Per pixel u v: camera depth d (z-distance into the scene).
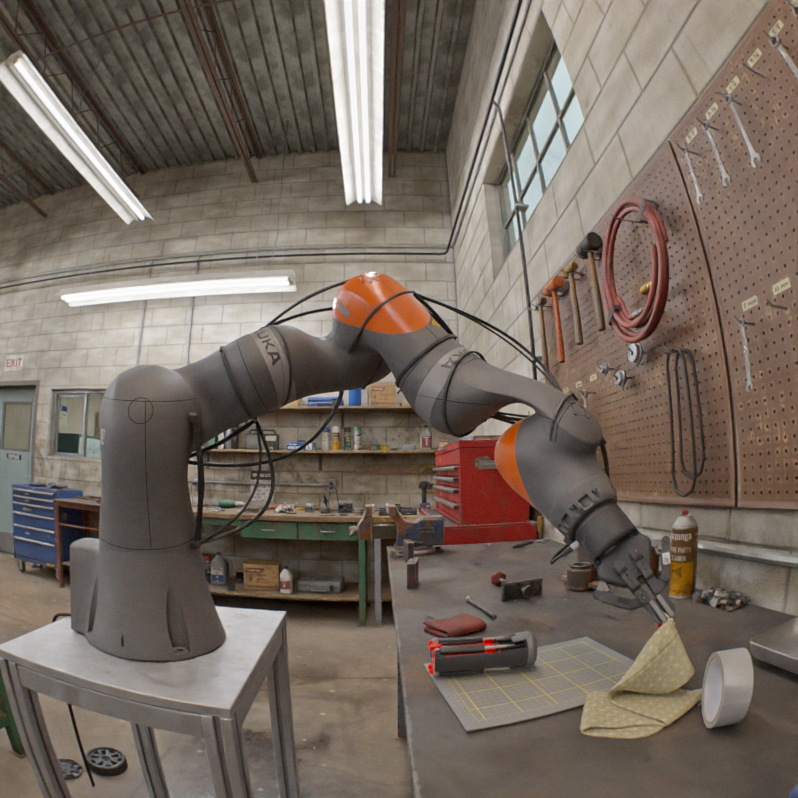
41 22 2.110
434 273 4.485
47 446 4.130
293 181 4.664
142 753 0.714
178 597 0.583
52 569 3.851
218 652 0.593
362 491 4.114
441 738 0.419
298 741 1.581
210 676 0.504
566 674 0.548
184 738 1.462
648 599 0.463
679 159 0.879
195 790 1.106
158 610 0.554
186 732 0.415
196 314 4.387
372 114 2.931
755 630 0.522
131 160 4.421
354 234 4.552
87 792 0.886
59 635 0.525
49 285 4.445
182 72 3.302
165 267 4.477
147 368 0.638
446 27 3.011
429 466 4.100
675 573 0.821
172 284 3.699
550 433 0.592
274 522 3.387
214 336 4.347
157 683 0.454
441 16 2.861
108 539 0.573
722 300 0.802
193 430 0.640
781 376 0.629
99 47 2.706
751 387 0.674
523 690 0.518
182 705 0.421
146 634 0.530
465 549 1.748
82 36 2.504
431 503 4.103
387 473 4.125
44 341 4.324
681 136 0.847
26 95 2.050
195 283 3.698
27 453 4.247
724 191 0.737
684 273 0.939
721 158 0.720
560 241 1.795
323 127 4.306
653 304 0.990
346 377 0.817
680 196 0.907
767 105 0.527
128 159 4.431
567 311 1.714
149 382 0.609
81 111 3.453
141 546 0.573
